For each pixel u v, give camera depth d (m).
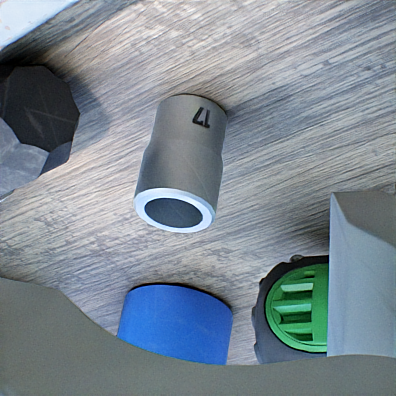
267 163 0.375
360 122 0.345
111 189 0.408
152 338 0.456
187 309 0.463
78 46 0.334
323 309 0.376
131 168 0.392
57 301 0.204
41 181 0.411
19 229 0.450
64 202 0.423
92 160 0.392
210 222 0.338
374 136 0.351
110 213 0.425
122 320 0.476
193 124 0.340
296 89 0.336
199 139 0.337
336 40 0.312
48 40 0.334
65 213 0.431
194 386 0.172
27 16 0.227
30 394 0.173
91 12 0.319
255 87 0.338
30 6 0.224
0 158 0.329
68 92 0.342
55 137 0.333
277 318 0.383
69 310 0.199
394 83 0.325
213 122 0.344
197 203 0.329
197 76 0.338
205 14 0.311
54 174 0.405
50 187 0.414
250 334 0.505
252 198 0.397
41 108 0.334
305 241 0.419
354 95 0.333
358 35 0.308
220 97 0.346
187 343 0.456
